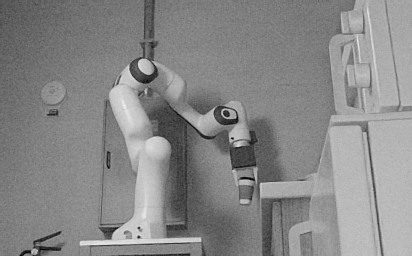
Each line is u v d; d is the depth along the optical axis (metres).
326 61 2.870
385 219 0.844
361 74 0.983
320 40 2.913
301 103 2.804
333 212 0.898
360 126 0.921
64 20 3.079
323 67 2.860
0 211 2.739
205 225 2.636
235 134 2.528
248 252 2.578
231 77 2.882
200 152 2.759
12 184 2.781
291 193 1.397
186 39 2.978
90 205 2.713
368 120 0.901
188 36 2.983
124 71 2.343
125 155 2.681
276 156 2.721
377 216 0.859
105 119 2.755
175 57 2.947
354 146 0.886
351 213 0.851
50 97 2.881
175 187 2.608
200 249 1.942
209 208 2.662
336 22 2.941
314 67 2.864
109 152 2.678
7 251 2.669
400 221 0.841
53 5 3.117
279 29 2.954
